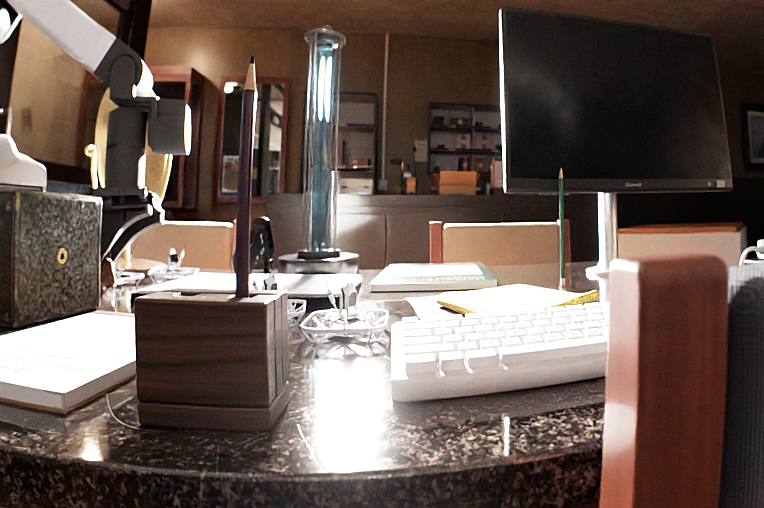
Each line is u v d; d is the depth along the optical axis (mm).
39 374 188
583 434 215
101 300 447
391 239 2247
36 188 329
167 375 192
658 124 801
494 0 3766
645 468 115
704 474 120
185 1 3366
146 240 929
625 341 126
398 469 182
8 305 281
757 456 123
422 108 4400
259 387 205
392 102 4328
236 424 199
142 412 186
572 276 809
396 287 659
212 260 973
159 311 195
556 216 2494
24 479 131
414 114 4373
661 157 788
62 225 351
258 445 189
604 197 848
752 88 5562
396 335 338
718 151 826
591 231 2540
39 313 311
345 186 2326
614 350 133
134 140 519
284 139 3990
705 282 123
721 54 5034
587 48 793
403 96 4363
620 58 808
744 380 125
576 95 768
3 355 198
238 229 227
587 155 750
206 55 3887
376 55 4335
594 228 2547
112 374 221
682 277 121
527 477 194
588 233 2534
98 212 407
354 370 308
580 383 286
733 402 126
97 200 407
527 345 304
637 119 791
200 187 3757
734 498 123
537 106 744
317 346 362
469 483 187
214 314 203
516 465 194
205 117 3832
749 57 5105
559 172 730
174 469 156
